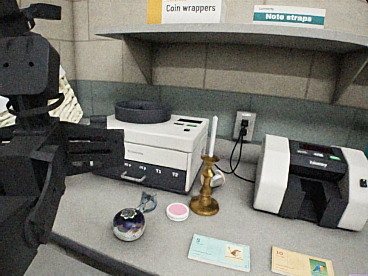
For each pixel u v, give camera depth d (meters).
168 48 0.875
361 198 0.465
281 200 0.545
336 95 0.684
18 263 0.102
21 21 0.310
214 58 0.825
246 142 0.892
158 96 0.963
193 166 0.641
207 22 0.607
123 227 0.437
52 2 0.848
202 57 0.840
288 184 0.571
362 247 0.445
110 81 1.026
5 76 0.141
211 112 0.902
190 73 0.878
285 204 0.543
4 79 0.141
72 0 0.947
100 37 0.966
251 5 0.715
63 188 0.166
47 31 0.866
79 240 0.454
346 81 0.612
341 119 0.732
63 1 0.901
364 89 0.669
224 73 0.831
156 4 0.630
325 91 0.723
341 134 0.748
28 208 0.120
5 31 0.294
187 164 0.601
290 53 0.725
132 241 0.464
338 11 0.618
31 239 0.116
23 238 0.111
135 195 0.635
